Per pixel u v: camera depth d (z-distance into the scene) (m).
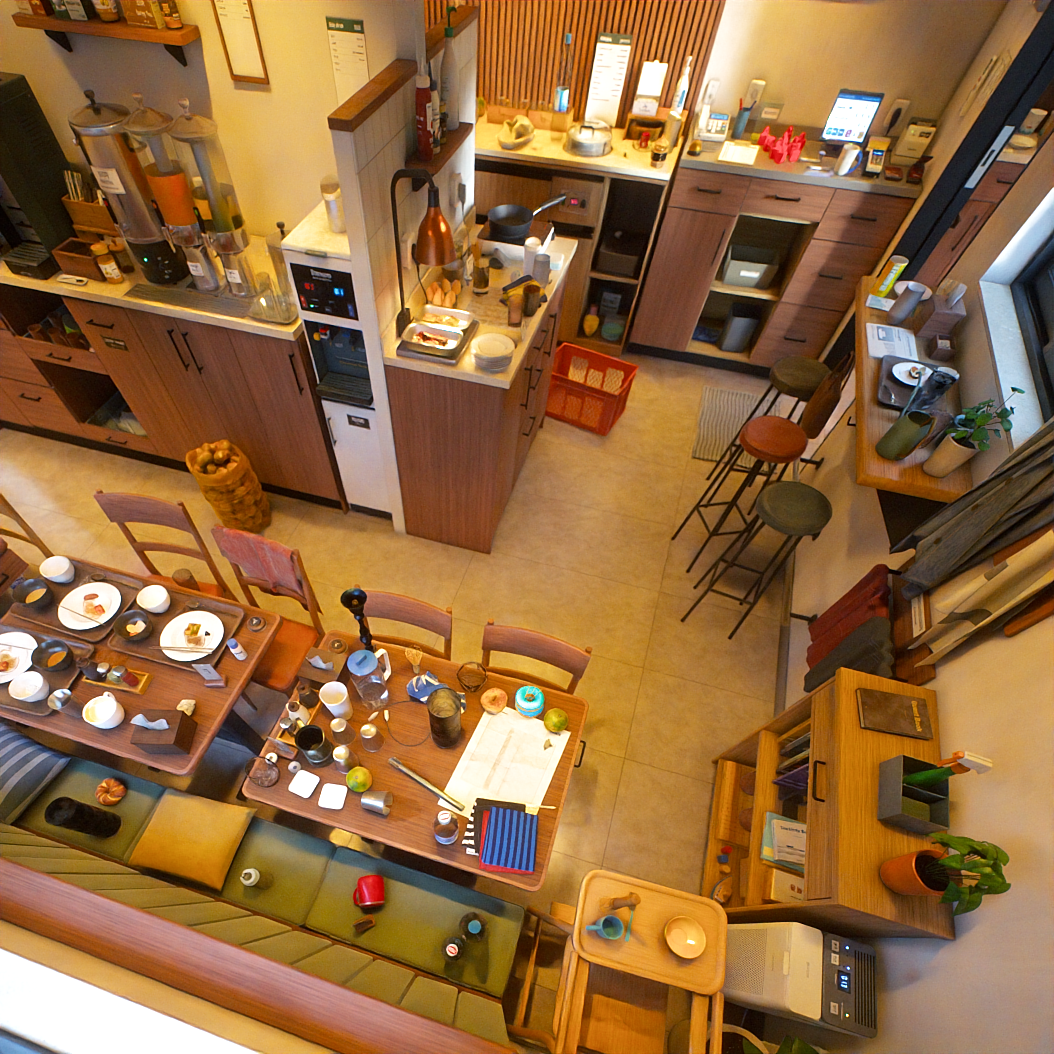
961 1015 1.041
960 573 1.414
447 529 2.548
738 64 2.479
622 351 3.407
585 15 2.498
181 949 0.960
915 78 2.362
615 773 2.104
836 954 1.253
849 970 1.238
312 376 2.083
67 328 2.337
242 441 2.476
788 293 2.844
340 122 1.324
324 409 2.193
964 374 1.663
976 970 1.039
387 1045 0.894
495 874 1.205
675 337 3.197
